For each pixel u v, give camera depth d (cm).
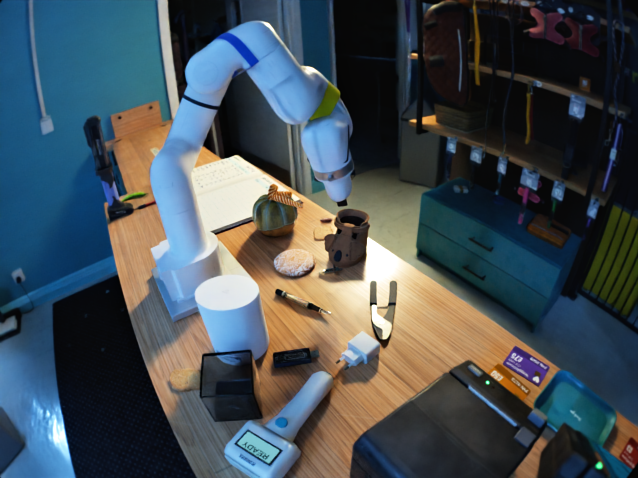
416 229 259.1
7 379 141.7
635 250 139.9
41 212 183.6
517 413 31.3
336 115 62.2
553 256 146.8
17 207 169.9
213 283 55.5
